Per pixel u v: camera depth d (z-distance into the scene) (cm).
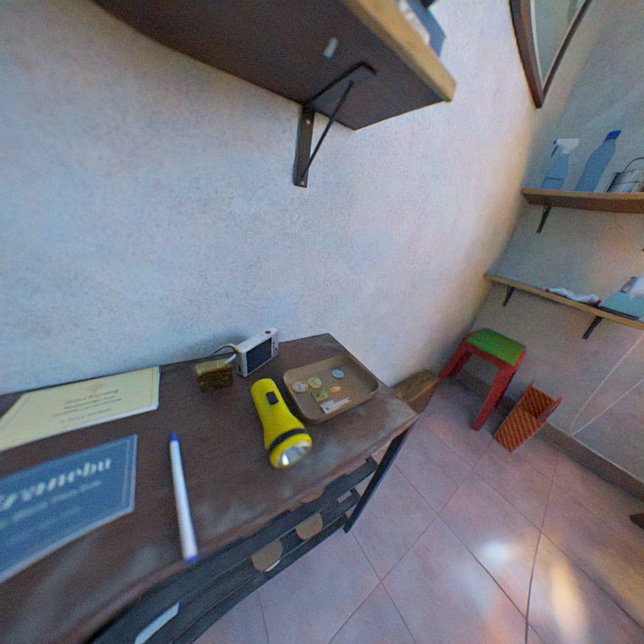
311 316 49.2
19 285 20.1
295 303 44.9
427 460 85.6
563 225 87.6
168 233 27.0
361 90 22.8
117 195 22.1
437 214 59.0
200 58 19.7
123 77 18.0
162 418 24.9
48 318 22.7
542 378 103.0
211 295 34.3
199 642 36.2
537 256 99.0
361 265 50.9
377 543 57.1
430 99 21.8
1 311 20.1
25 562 12.4
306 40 16.3
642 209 63.2
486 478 79.6
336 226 42.0
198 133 23.8
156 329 31.4
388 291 61.9
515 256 107.7
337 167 36.4
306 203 36.4
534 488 76.0
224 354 39.0
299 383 34.7
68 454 18.4
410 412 33.2
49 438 19.2
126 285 26.6
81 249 22.1
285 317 45.1
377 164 40.6
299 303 45.5
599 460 83.0
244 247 33.9
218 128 24.7
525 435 85.5
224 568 24.0
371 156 39.0
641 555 59.2
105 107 18.3
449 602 45.5
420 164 46.8
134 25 16.6
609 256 75.7
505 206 84.5
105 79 17.5
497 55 44.2
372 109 26.6
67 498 15.3
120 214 23.0
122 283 26.3
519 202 92.6
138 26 16.6
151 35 17.3
